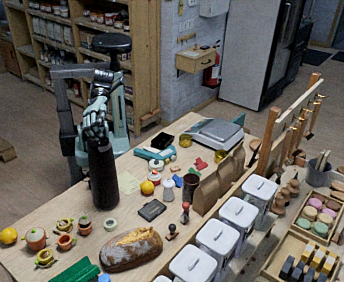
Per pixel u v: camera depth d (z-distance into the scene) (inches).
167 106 137.24
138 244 44.54
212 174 52.23
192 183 53.61
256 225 50.07
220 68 158.25
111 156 49.44
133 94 124.71
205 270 36.44
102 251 45.37
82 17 128.83
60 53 156.50
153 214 53.29
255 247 47.87
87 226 50.83
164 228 51.69
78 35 132.41
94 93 41.95
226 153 65.69
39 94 166.82
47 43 148.06
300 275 48.36
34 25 149.88
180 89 136.77
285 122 50.08
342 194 62.64
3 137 133.27
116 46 66.66
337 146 133.52
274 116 48.07
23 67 176.42
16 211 99.72
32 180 111.72
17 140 131.70
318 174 64.32
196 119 80.75
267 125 49.54
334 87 182.88
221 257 43.49
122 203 56.06
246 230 45.52
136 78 120.59
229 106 160.69
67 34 136.58
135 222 52.58
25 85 175.47
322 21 237.79
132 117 134.03
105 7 125.91
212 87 146.78
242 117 90.33
